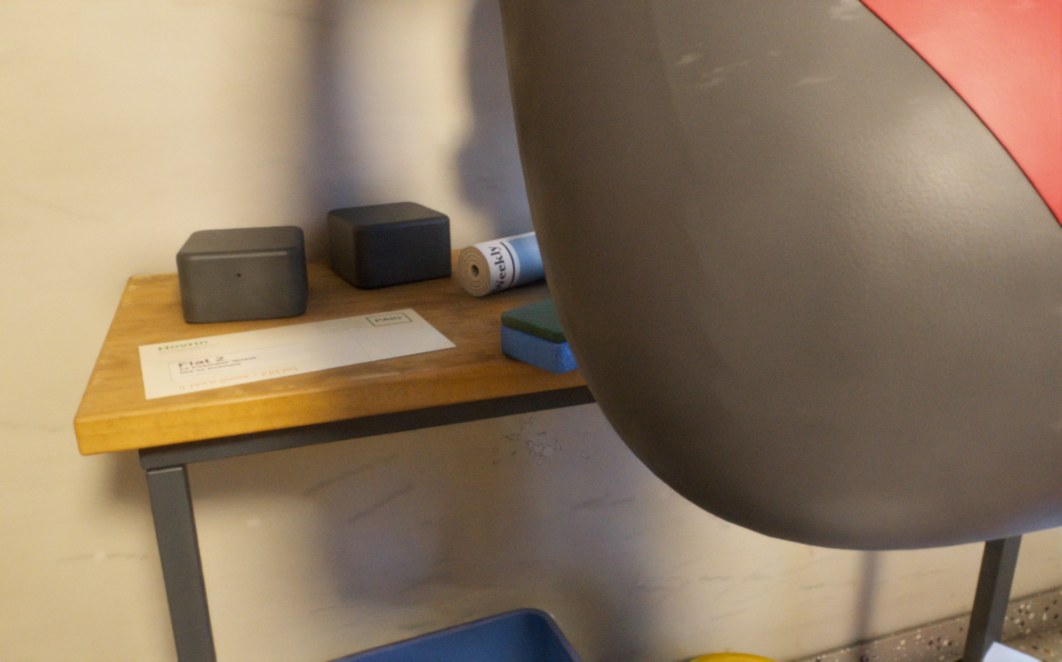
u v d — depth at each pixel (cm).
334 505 100.6
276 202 87.8
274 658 104.2
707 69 13.5
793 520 15.6
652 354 14.9
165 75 80.9
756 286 13.4
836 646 138.0
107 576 94.1
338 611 105.2
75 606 93.9
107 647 96.6
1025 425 13.4
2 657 92.9
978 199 12.3
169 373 59.9
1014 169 12.3
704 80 13.5
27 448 87.1
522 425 105.6
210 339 66.6
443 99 90.3
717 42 13.4
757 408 14.0
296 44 83.9
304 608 103.5
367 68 86.8
